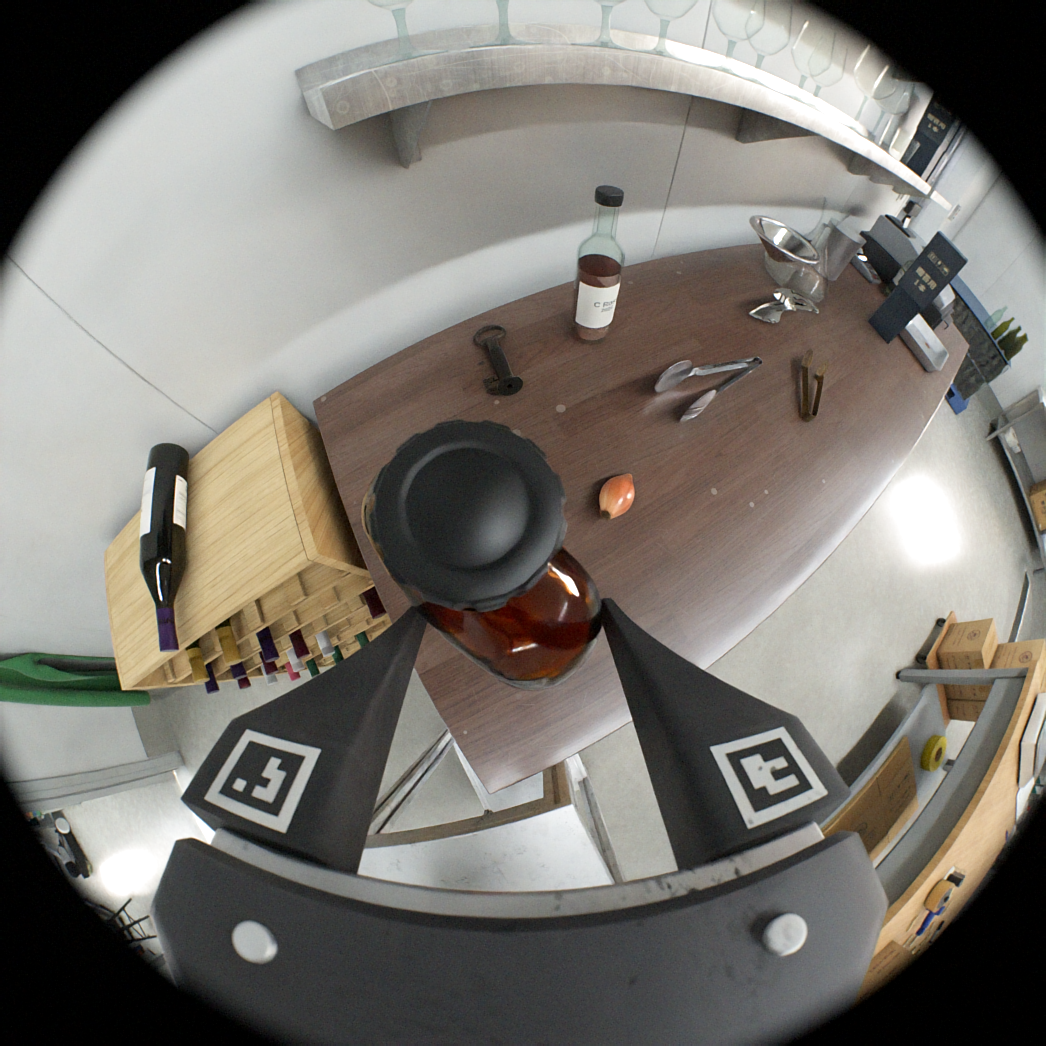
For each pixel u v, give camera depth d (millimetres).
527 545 53
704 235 608
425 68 91
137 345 241
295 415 483
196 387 363
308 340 439
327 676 69
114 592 356
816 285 596
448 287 499
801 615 1264
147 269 182
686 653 391
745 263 601
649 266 581
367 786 52
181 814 949
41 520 231
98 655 586
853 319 567
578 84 233
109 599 353
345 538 479
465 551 52
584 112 279
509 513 54
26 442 150
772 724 53
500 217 417
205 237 210
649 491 449
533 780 922
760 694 1183
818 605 1270
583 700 380
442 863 332
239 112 111
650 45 170
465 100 223
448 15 104
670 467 458
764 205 547
